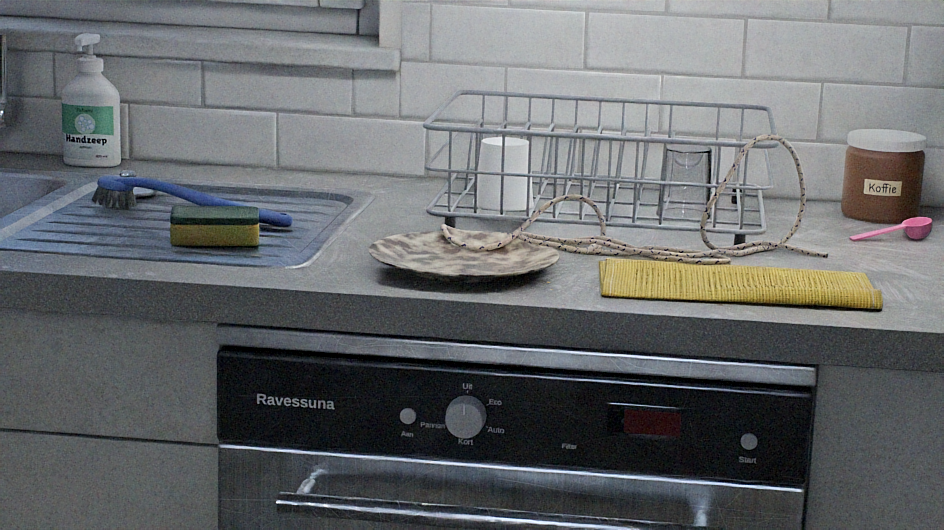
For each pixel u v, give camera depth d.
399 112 2.287
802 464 1.701
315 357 1.739
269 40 2.293
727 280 1.794
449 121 2.282
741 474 1.711
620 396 1.707
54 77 2.333
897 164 2.100
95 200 2.040
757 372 1.690
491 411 1.727
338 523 1.780
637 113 2.248
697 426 1.704
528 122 2.161
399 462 1.756
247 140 2.319
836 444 1.727
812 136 2.228
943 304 1.750
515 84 2.258
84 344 1.799
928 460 1.720
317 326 1.721
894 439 1.719
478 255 1.860
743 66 2.219
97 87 2.256
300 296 1.716
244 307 1.725
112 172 2.255
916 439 1.716
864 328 1.655
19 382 1.818
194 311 1.733
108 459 1.827
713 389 1.694
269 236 1.953
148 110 2.326
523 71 2.252
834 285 1.788
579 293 1.741
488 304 1.694
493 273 1.735
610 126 2.256
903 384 1.704
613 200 2.084
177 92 2.316
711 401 1.697
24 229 1.944
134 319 1.785
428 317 1.705
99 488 1.836
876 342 1.657
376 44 2.297
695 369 1.697
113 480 1.832
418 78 2.271
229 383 1.753
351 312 1.713
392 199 2.156
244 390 1.753
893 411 1.712
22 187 2.213
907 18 2.178
